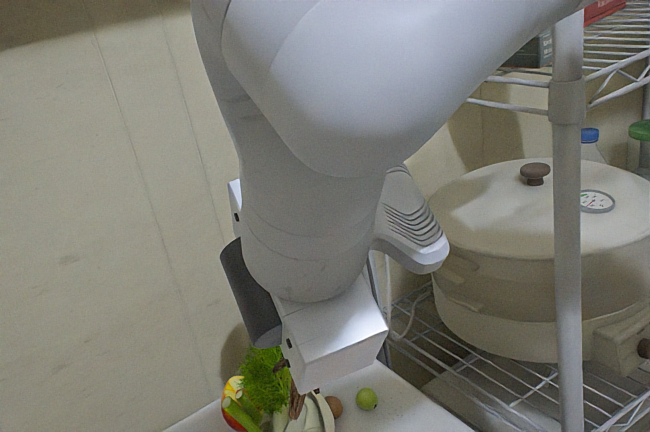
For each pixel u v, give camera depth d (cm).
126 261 82.6
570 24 56.0
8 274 75.1
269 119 21.4
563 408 75.2
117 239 81.1
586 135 110.4
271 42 19.6
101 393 85.8
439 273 91.6
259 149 27.1
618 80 131.6
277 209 27.8
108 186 78.6
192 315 90.3
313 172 27.0
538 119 121.2
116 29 74.4
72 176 76.0
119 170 78.9
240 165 28.7
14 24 68.8
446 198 97.1
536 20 23.1
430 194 110.6
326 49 18.5
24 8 68.9
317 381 40.2
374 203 29.4
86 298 81.0
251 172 27.6
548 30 64.2
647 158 139.0
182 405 93.5
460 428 73.0
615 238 81.6
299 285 33.6
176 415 93.4
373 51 18.3
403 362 118.5
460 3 19.0
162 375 90.2
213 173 86.0
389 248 36.6
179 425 81.4
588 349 86.7
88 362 83.6
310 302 37.3
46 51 71.0
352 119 18.9
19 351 78.3
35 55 70.6
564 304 68.6
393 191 37.2
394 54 18.4
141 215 82.0
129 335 85.7
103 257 80.8
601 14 77.6
